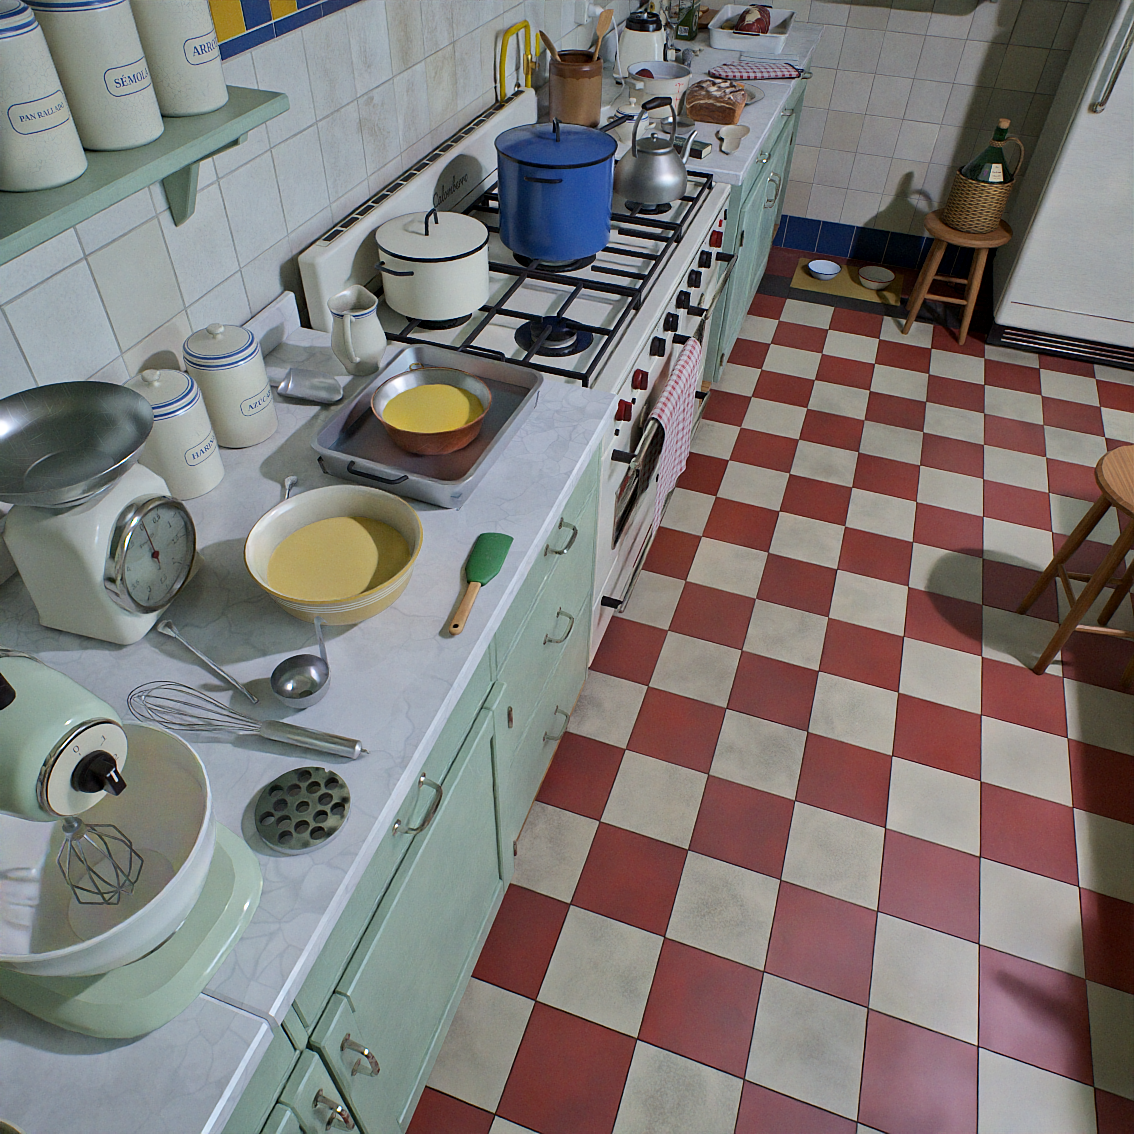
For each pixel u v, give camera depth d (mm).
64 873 764
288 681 1047
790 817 1951
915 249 3874
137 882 826
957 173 3156
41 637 1100
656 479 2332
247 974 815
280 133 1515
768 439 2975
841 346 3431
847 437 2995
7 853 786
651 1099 1546
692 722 2129
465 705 1204
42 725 584
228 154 1407
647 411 1948
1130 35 2586
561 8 2572
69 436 1051
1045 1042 1629
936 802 1987
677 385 1891
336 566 1122
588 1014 1645
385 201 1751
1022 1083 1579
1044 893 1838
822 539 2618
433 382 1439
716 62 3017
